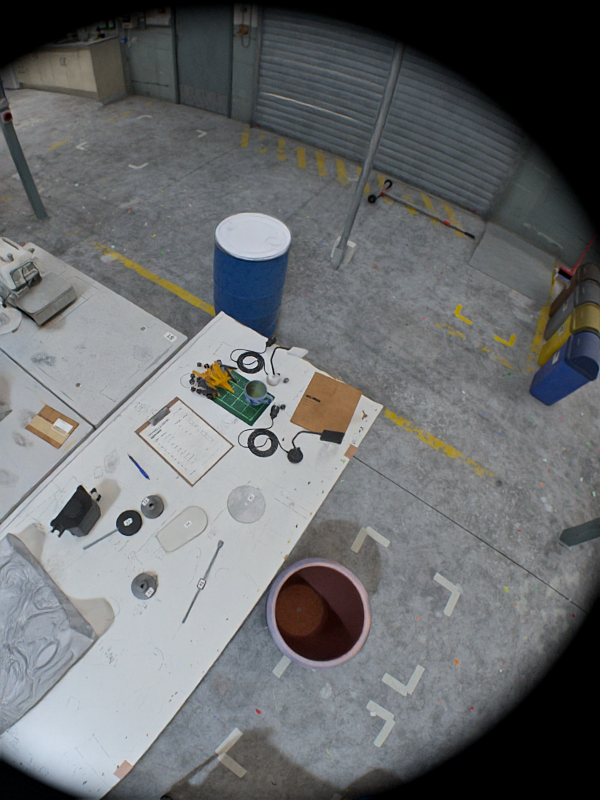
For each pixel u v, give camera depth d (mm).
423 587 1832
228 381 1511
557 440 2265
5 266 1433
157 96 4845
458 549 1926
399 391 2427
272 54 3499
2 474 1286
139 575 1128
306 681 1622
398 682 1611
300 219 3347
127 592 1122
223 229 2070
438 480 2125
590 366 1963
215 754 1462
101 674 1004
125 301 1711
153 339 1601
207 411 1444
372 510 2034
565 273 3056
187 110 4640
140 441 1375
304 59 3364
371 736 1494
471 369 2536
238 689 1604
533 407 2391
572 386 2151
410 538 1958
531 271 3066
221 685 1611
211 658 1036
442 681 1604
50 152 4036
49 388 1469
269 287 2131
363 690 1599
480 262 3122
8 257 1424
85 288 1751
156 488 1288
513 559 1892
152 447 1361
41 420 1393
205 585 1138
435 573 1866
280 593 1801
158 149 4020
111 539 1200
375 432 2274
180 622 1084
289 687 1609
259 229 2063
